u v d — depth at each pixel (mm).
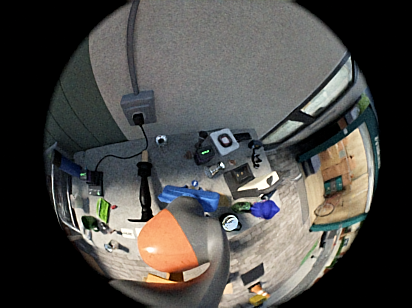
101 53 67
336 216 867
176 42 155
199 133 459
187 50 185
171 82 266
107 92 183
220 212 444
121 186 353
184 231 126
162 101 323
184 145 530
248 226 443
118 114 281
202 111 439
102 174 324
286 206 1449
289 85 360
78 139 236
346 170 1306
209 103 403
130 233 273
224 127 618
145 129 424
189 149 529
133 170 403
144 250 82
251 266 852
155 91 274
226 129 602
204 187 475
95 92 154
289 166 1851
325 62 160
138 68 179
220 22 120
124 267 365
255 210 415
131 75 175
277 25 101
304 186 1769
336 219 784
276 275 714
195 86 309
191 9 73
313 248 1082
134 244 254
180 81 274
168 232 117
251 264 873
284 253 1012
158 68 207
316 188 1935
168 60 196
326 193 2040
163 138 442
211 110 448
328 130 2497
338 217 765
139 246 86
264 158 651
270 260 927
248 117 575
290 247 1085
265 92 398
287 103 504
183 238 115
